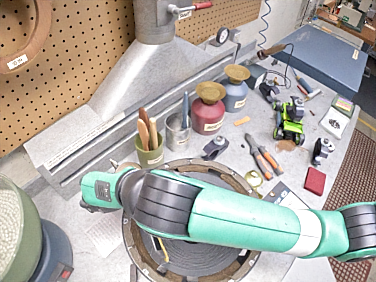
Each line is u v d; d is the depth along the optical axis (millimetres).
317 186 630
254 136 772
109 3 458
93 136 524
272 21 1274
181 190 233
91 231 542
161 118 712
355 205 323
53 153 459
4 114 410
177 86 698
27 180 589
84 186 371
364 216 299
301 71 1136
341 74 1041
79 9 414
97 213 576
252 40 1214
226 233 245
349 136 790
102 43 514
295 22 1636
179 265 398
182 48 593
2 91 381
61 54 446
